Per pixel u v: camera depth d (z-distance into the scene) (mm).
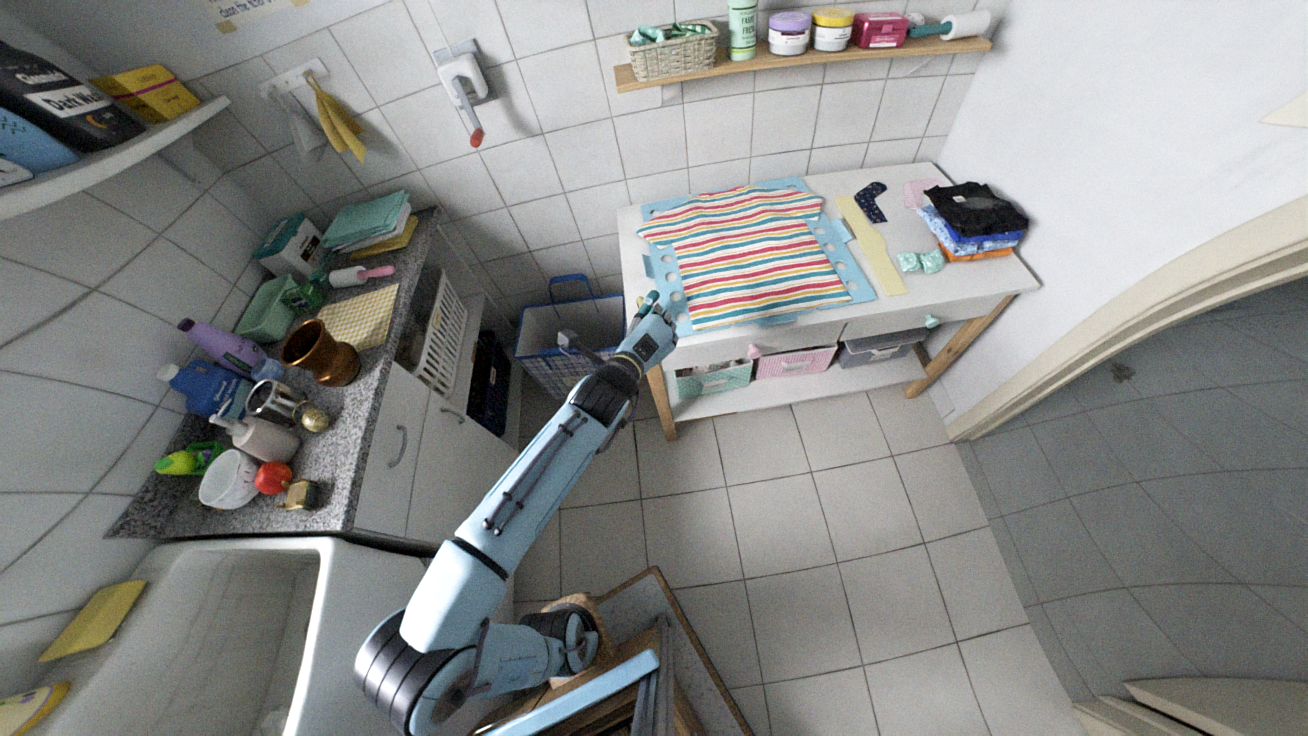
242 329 886
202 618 639
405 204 1029
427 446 937
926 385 1327
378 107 844
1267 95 483
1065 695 862
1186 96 533
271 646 748
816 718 955
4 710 490
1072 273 747
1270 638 878
